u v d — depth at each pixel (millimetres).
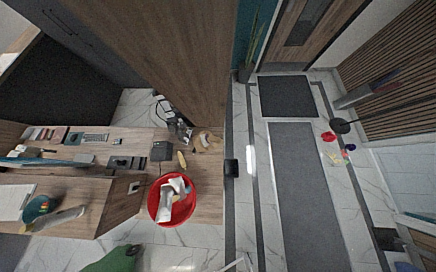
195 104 505
